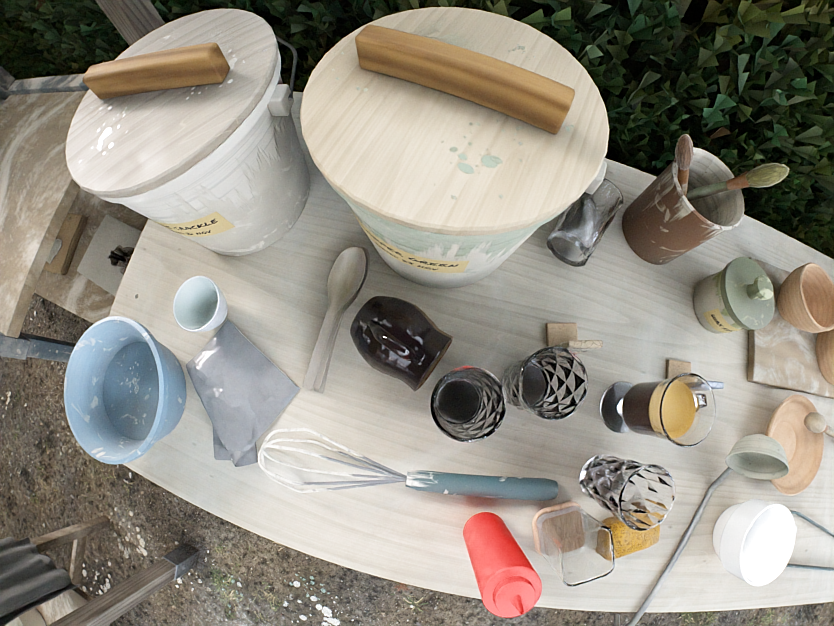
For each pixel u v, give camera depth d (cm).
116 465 109.6
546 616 96.7
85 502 104.6
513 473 42.4
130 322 38.9
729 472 38.8
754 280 37.9
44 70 80.7
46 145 51.9
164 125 27.1
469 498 41.7
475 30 29.5
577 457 42.7
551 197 24.5
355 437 43.8
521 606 22.6
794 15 29.5
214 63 25.9
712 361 45.5
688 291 48.4
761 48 36.9
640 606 36.4
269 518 40.8
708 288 44.4
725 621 90.0
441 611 98.4
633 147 73.1
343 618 97.4
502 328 47.2
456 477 39.6
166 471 41.9
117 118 27.8
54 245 105.9
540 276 49.0
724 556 33.3
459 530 40.6
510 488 39.0
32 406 114.1
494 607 24.8
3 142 53.6
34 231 46.5
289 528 40.5
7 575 47.5
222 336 46.2
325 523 40.8
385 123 26.3
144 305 48.3
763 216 73.5
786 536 31.7
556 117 24.1
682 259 49.7
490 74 23.3
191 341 46.9
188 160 26.2
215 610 96.2
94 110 28.4
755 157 56.9
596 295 48.3
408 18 30.0
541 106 23.8
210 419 42.2
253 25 30.5
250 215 40.5
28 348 46.4
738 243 50.6
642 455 42.4
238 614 96.3
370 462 43.0
